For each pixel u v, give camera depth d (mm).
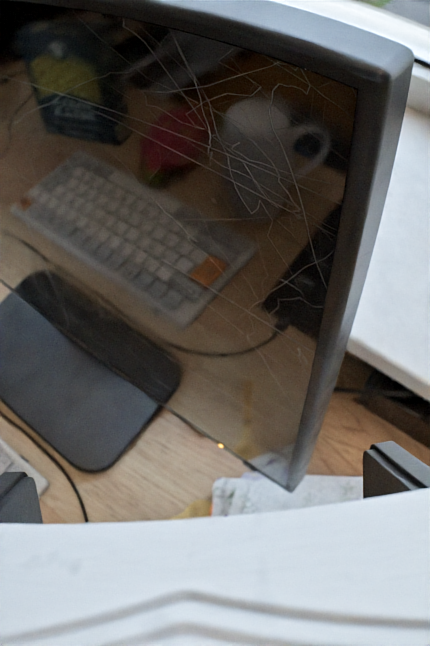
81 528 57
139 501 480
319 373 201
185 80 126
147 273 233
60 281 331
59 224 258
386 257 450
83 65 145
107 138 170
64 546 52
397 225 468
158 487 486
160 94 136
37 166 223
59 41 142
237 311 205
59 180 219
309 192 130
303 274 159
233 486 445
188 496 480
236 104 122
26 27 145
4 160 243
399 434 496
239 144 133
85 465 487
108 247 240
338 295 157
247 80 113
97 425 507
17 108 193
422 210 476
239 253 174
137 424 506
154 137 154
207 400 316
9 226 318
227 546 50
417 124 542
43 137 198
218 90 122
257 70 109
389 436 496
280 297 178
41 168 222
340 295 157
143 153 164
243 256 173
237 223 161
